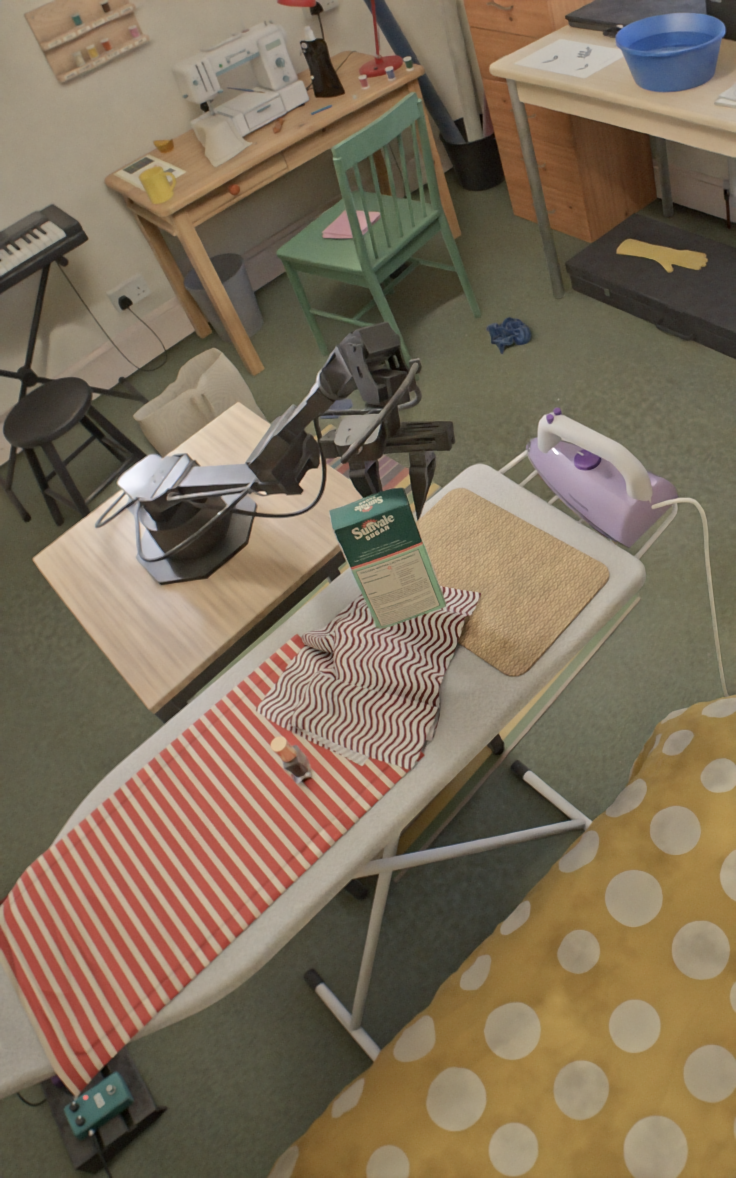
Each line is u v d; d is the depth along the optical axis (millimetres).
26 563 2699
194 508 1368
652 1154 1043
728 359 2912
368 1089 1134
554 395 2903
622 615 2273
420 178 2815
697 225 3499
